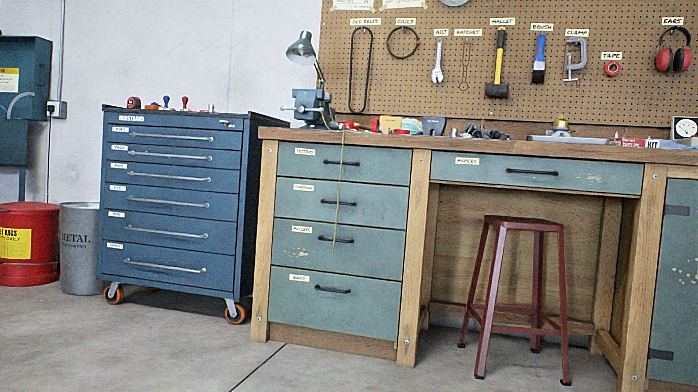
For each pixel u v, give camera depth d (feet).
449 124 8.038
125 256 7.764
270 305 6.845
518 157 5.971
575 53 7.470
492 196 7.844
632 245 5.843
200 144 7.368
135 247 7.713
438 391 5.765
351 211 6.510
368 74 8.093
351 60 8.154
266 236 6.822
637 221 5.737
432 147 6.139
